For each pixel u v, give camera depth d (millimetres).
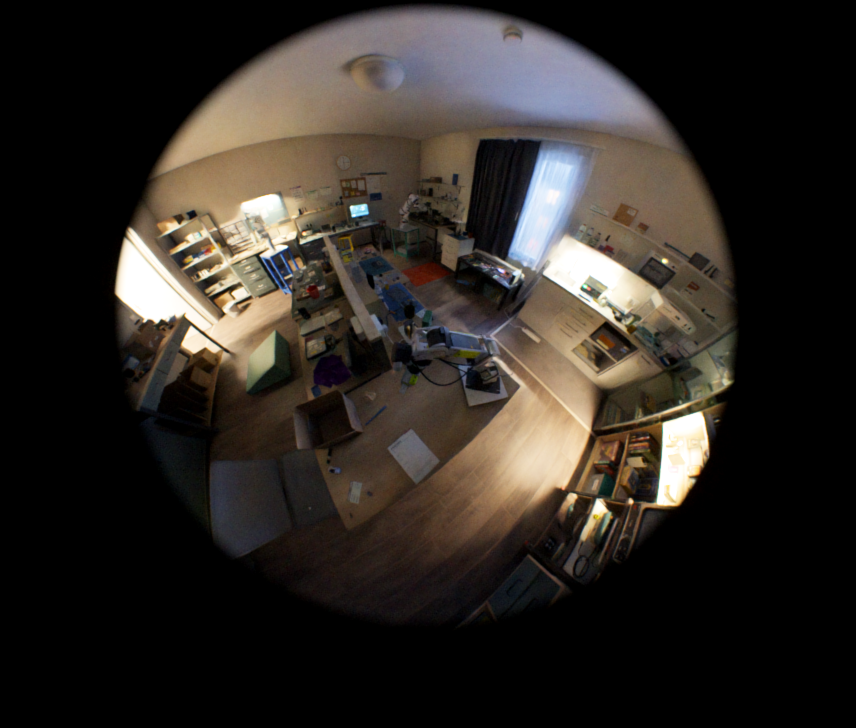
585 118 631
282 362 1374
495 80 577
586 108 516
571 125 825
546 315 1799
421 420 698
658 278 842
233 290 2088
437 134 2124
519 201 1793
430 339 417
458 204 2769
